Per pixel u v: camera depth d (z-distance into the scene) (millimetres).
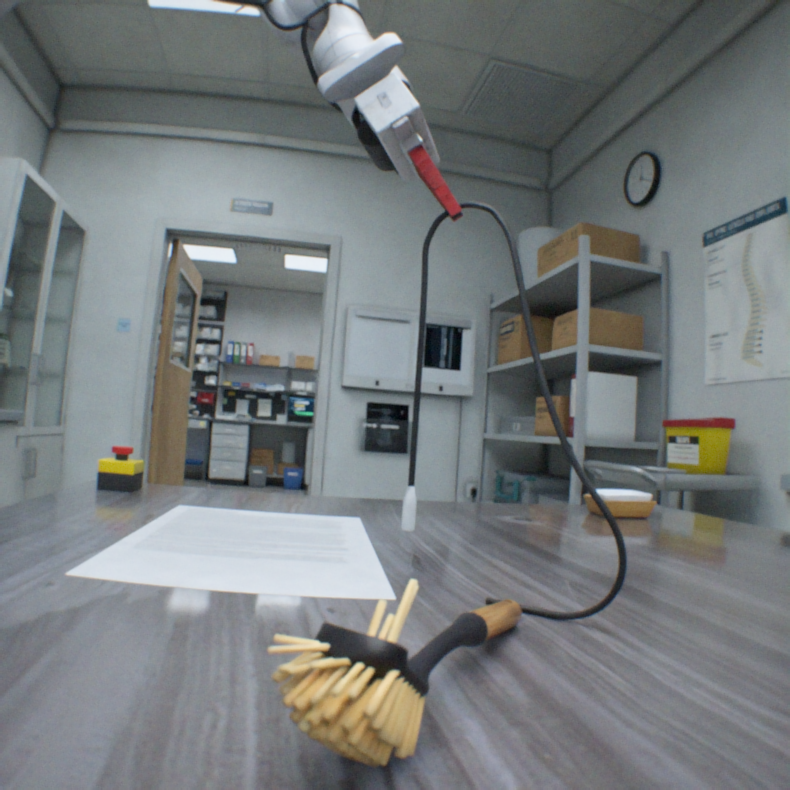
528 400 3416
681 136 2197
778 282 1659
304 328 8303
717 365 1953
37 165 2866
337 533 736
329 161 3265
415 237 3340
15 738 188
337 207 3257
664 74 2300
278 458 8051
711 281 2009
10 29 2232
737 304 1860
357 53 460
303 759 213
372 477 3195
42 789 160
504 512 1041
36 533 543
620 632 391
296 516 843
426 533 782
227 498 965
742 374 1817
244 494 1036
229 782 190
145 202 3034
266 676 293
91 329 2933
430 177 494
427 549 675
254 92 3120
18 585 376
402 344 3204
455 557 638
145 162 3046
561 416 2473
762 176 1727
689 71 2087
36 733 196
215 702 255
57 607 348
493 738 240
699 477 1576
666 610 443
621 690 290
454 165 3382
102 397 2924
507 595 490
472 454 3322
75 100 2976
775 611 421
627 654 346
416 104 459
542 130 3315
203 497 948
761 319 1735
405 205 3341
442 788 198
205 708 248
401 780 203
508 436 2871
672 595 489
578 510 1115
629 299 2595
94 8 2292
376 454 3208
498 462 3351
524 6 2238
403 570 564
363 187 3296
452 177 3416
